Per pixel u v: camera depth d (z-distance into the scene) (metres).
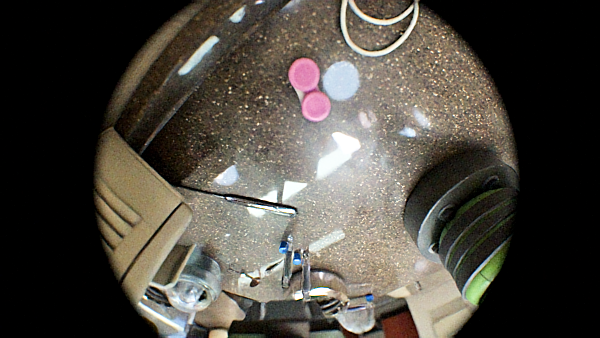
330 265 0.337
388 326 2.112
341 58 0.178
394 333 2.008
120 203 0.123
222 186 0.250
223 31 0.131
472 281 0.162
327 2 0.152
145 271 0.117
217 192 0.255
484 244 0.156
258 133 0.215
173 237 0.152
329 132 0.215
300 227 0.289
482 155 0.211
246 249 0.314
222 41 0.146
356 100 0.198
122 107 0.140
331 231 0.294
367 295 0.392
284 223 0.285
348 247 0.313
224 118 0.206
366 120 0.209
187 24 0.114
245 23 0.144
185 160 0.230
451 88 0.189
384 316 2.298
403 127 0.213
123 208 0.124
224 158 0.230
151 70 0.128
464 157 0.218
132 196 0.136
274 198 0.261
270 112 0.204
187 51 0.124
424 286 0.707
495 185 0.188
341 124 0.211
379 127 0.213
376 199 0.264
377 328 2.533
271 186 0.251
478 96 0.191
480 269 0.154
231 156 0.229
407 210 0.264
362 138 0.219
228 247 0.311
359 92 0.194
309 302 0.204
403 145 0.224
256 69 0.182
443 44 0.166
